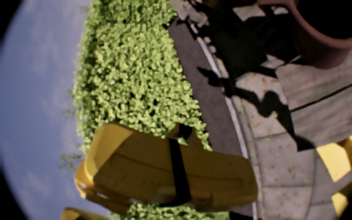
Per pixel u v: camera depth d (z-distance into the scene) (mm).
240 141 1075
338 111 87
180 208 1003
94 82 1031
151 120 1218
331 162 291
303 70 155
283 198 644
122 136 108
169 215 881
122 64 1250
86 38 1007
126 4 1065
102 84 1018
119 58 1252
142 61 1379
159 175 93
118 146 98
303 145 170
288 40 166
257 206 909
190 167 108
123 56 1216
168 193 73
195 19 674
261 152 921
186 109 1453
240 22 841
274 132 802
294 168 612
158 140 123
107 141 96
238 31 894
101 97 1044
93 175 65
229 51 1044
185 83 1595
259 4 88
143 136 119
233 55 1020
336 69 79
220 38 1085
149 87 1342
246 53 901
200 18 672
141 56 1334
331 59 52
